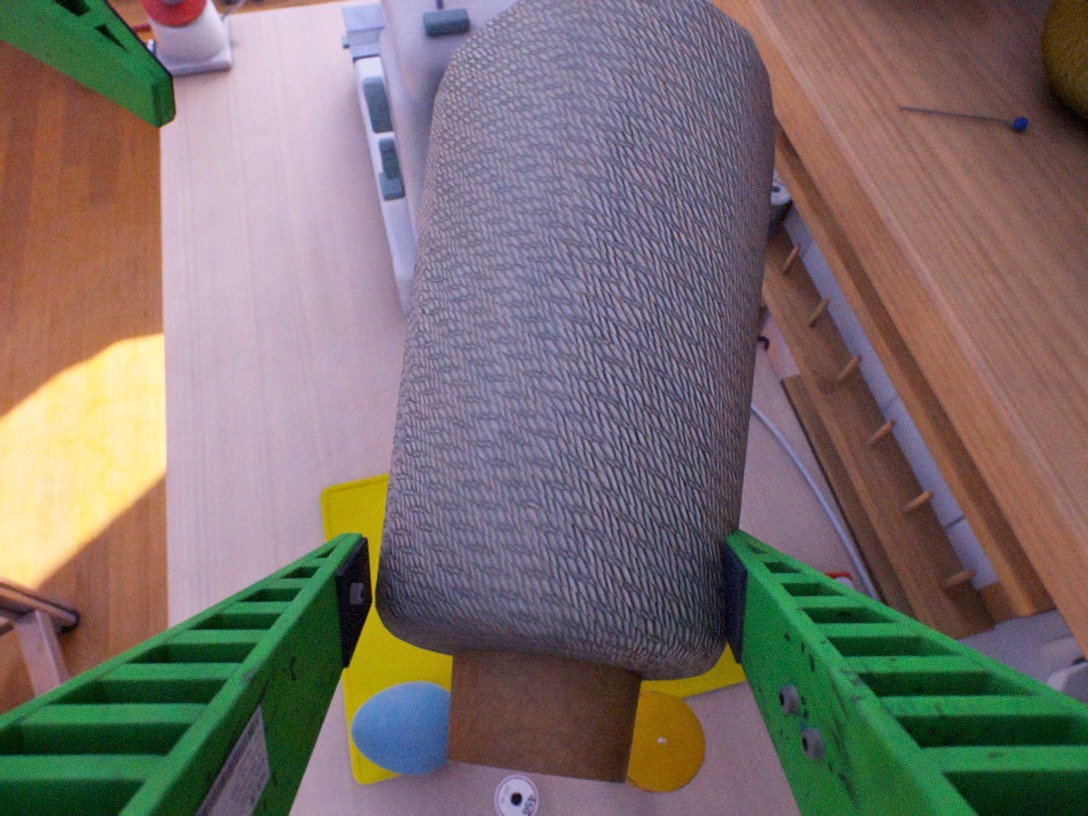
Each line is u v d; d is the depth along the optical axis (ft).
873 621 0.317
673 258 0.435
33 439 4.654
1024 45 0.763
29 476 4.537
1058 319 0.597
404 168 1.729
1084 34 0.648
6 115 5.993
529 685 0.394
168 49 2.698
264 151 2.582
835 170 0.702
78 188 5.650
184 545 1.912
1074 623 0.532
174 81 2.736
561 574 0.364
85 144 5.869
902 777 0.213
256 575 1.881
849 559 1.952
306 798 1.649
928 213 0.647
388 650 1.798
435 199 0.516
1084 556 0.512
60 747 0.242
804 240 2.073
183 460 2.023
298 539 1.929
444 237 0.490
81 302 5.156
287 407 2.111
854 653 0.296
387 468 2.032
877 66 0.739
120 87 0.464
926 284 0.614
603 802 1.664
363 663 1.782
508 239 0.447
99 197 5.614
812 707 0.284
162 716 0.243
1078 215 0.652
